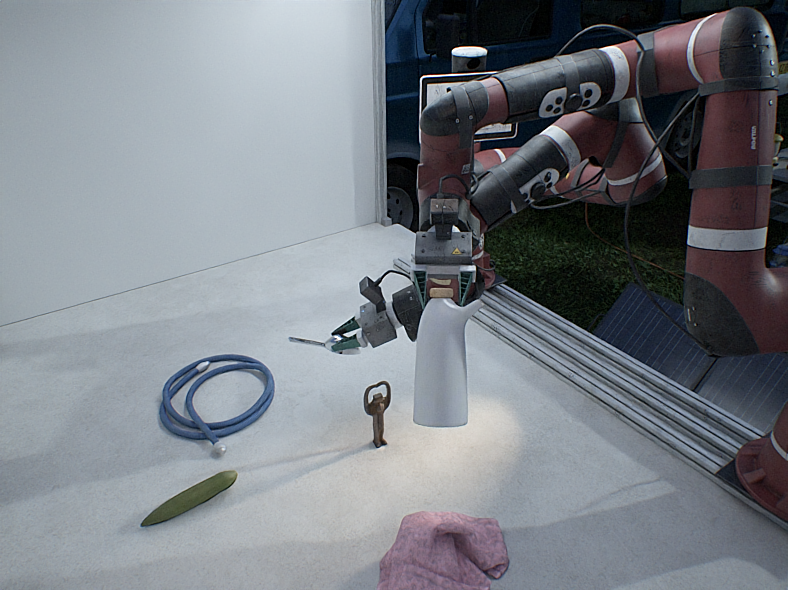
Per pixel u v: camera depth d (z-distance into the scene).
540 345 1.511
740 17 0.855
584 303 3.456
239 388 1.374
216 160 1.750
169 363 1.457
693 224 0.936
